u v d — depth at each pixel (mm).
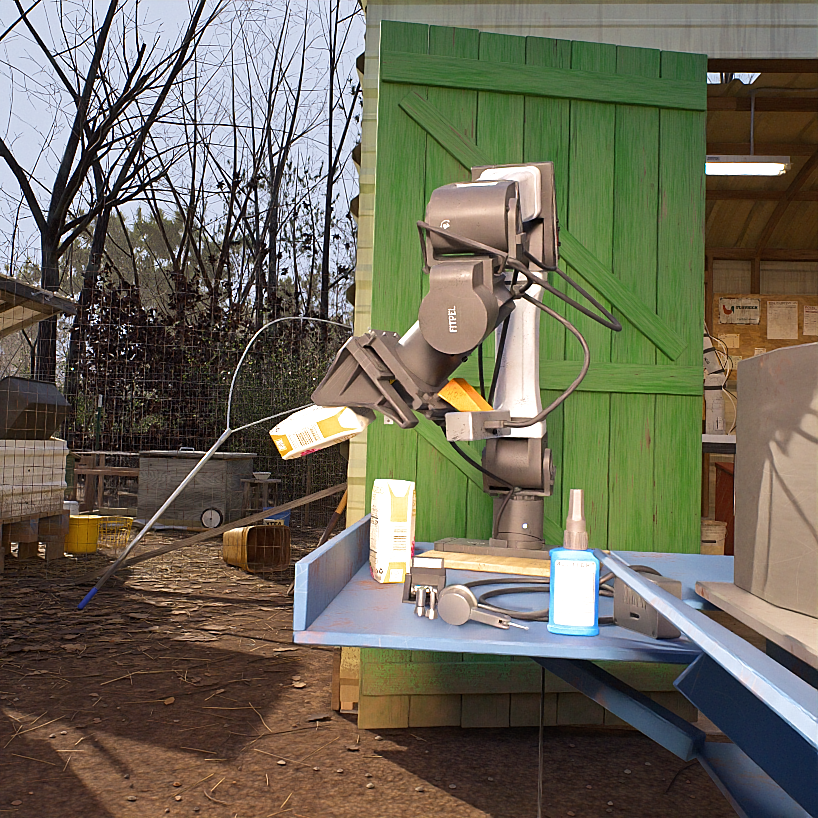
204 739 2199
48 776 1927
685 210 2404
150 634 3319
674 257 2392
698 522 2369
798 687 321
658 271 2384
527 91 2329
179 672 2813
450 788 1939
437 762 2094
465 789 1936
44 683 2636
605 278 2340
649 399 2363
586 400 2336
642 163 2390
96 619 3528
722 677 472
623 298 2345
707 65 2525
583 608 610
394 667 2207
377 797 1875
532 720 2274
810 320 5896
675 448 2368
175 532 6874
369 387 755
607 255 2363
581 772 2064
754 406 709
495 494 1004
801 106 4477
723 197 5522
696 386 2365
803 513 622
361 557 902
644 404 2360
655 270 2382
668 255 2390
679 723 756
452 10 2544
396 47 2299
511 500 975
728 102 4505
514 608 706
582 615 610
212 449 4216
